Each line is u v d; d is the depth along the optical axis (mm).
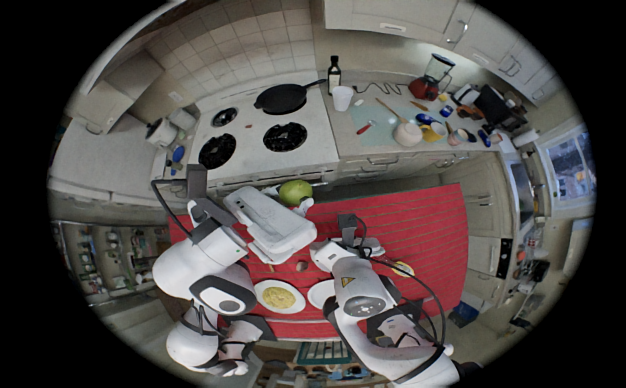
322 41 391
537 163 404
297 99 646
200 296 114
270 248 169
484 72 342
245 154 605
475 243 863
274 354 874
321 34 343
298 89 650
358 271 232
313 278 526
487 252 691
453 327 676
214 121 653
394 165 885
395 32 180
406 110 635
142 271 688
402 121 609
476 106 643
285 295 469
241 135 631
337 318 204
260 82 602
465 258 495
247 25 212
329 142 600
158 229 1199
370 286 187
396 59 491
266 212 226
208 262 150
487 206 768
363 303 162
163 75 294
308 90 687
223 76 503
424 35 159
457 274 476
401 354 70
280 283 505
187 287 118
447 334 589
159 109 523
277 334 431
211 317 156
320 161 582
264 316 471
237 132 638
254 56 426
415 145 586
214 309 114
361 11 113
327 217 585
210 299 119
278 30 286
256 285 500
